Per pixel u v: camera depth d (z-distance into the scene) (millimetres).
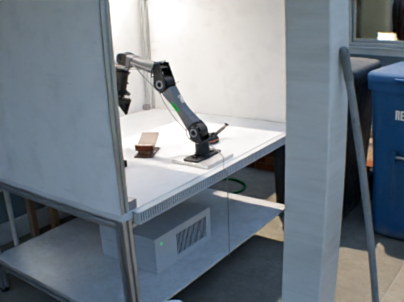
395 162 2605
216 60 2824
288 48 1294
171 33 2968
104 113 1480
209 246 2377
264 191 3635
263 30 2579
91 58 1446
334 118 1304
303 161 1368
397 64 2739
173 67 3039
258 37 2610
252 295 2335
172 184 1840
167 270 2177
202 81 2933
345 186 2926
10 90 1783
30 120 1747
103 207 1618
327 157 1316
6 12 1659
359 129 1297
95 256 2331
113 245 2279
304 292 1497
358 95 2777
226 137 2436
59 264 2264
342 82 1314
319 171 1344
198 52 2887
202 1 2757
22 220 3069
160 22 2991
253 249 2787
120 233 1646
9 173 1965
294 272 1500
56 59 1554
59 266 2245
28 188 1907
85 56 1461
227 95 2849
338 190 1421
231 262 2660
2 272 2419
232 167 2051
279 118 2681
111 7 2820
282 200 3174
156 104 3215
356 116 1289
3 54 1745
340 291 2302
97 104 1489
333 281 1543
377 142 2646
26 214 3092
